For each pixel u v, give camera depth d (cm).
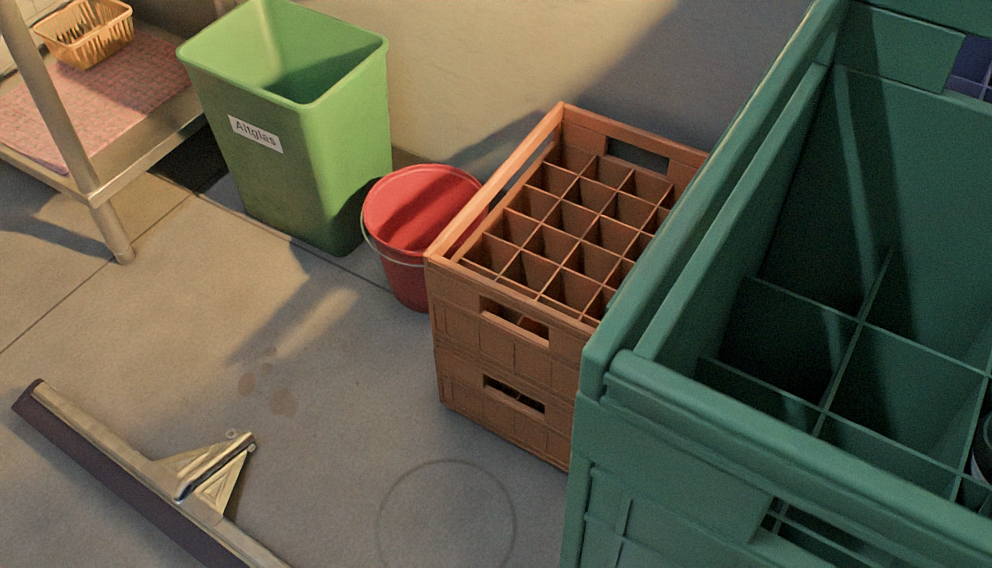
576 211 132.3
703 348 57.0
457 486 134.6
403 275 149.1
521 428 133.3
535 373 119.8
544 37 135.2
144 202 180.5
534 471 136.0
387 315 158.2
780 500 55.4
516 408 129.8
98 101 171.1
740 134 39.6
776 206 61.7
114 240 163.0
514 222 132.5
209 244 171.8
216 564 123.8
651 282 33.8
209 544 125.6
